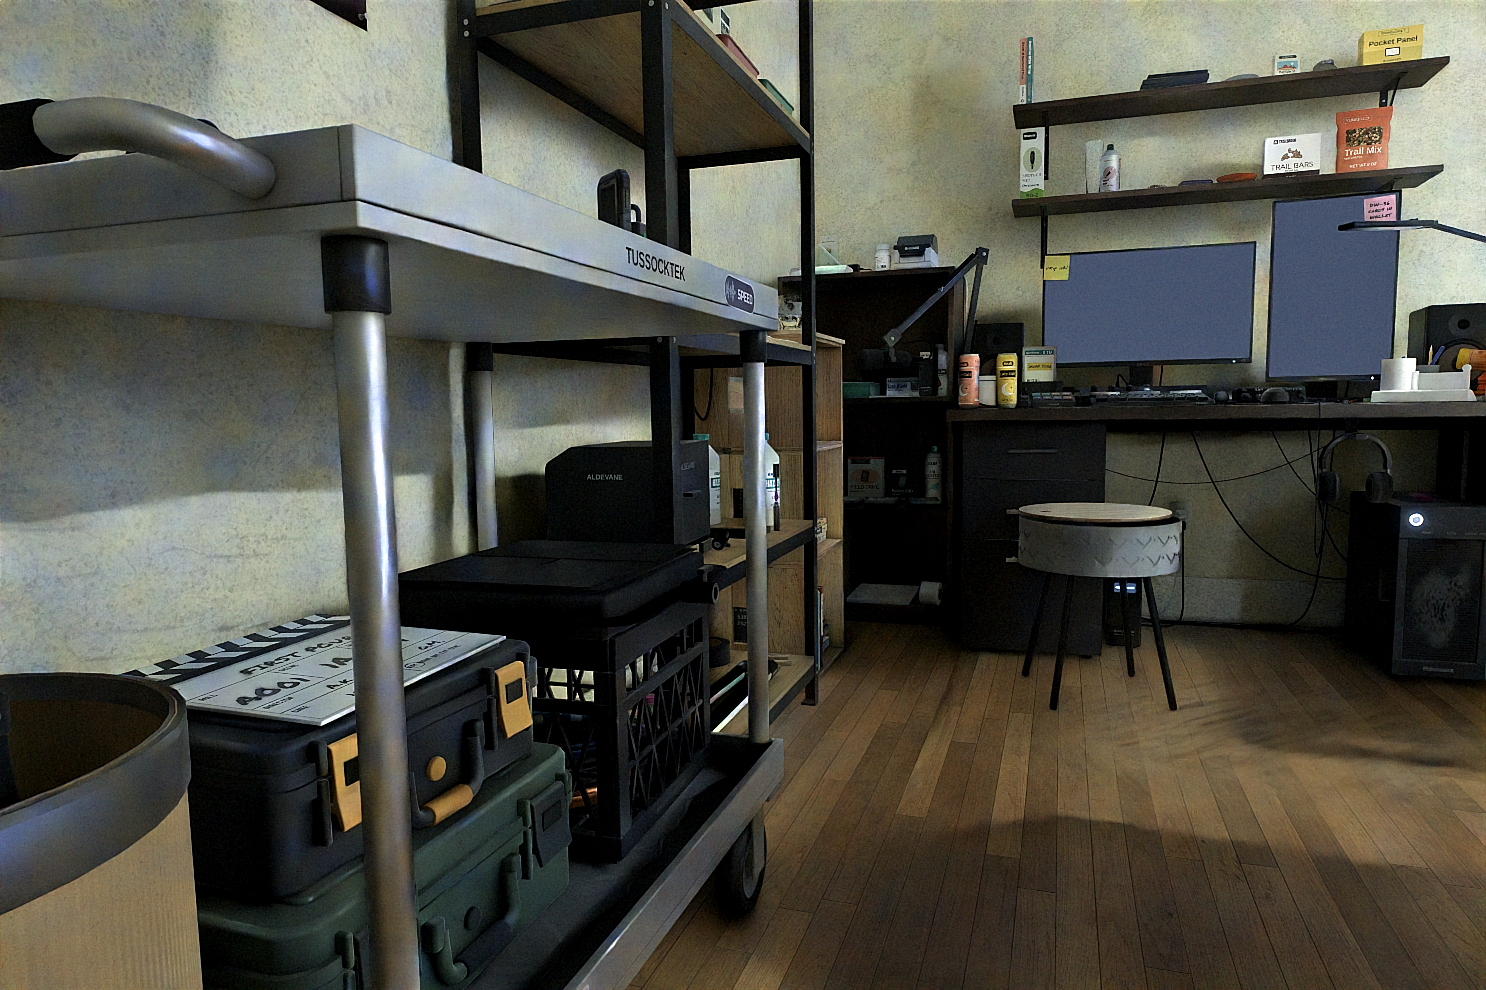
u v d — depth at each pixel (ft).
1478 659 7.936
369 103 4.423
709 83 5.990
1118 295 9.644
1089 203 9.991
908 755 6.603
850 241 11.348
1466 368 7.765
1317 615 10.091
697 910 4.613
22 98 2.954
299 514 4.057
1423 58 9.351
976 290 9.370
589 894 3.441
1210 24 9.912
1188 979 4.002
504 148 5.491
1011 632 9.073
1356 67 8.931
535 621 3.462
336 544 4.268
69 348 3.107
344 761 2.425
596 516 5.255
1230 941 4.277
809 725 7.253
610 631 3.502
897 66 10.970
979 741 6.855
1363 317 8.925
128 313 3.301
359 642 1.957
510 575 3.774
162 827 1.294
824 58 11.230
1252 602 10.281
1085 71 10.339
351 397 1.902
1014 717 7.365
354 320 1.888
